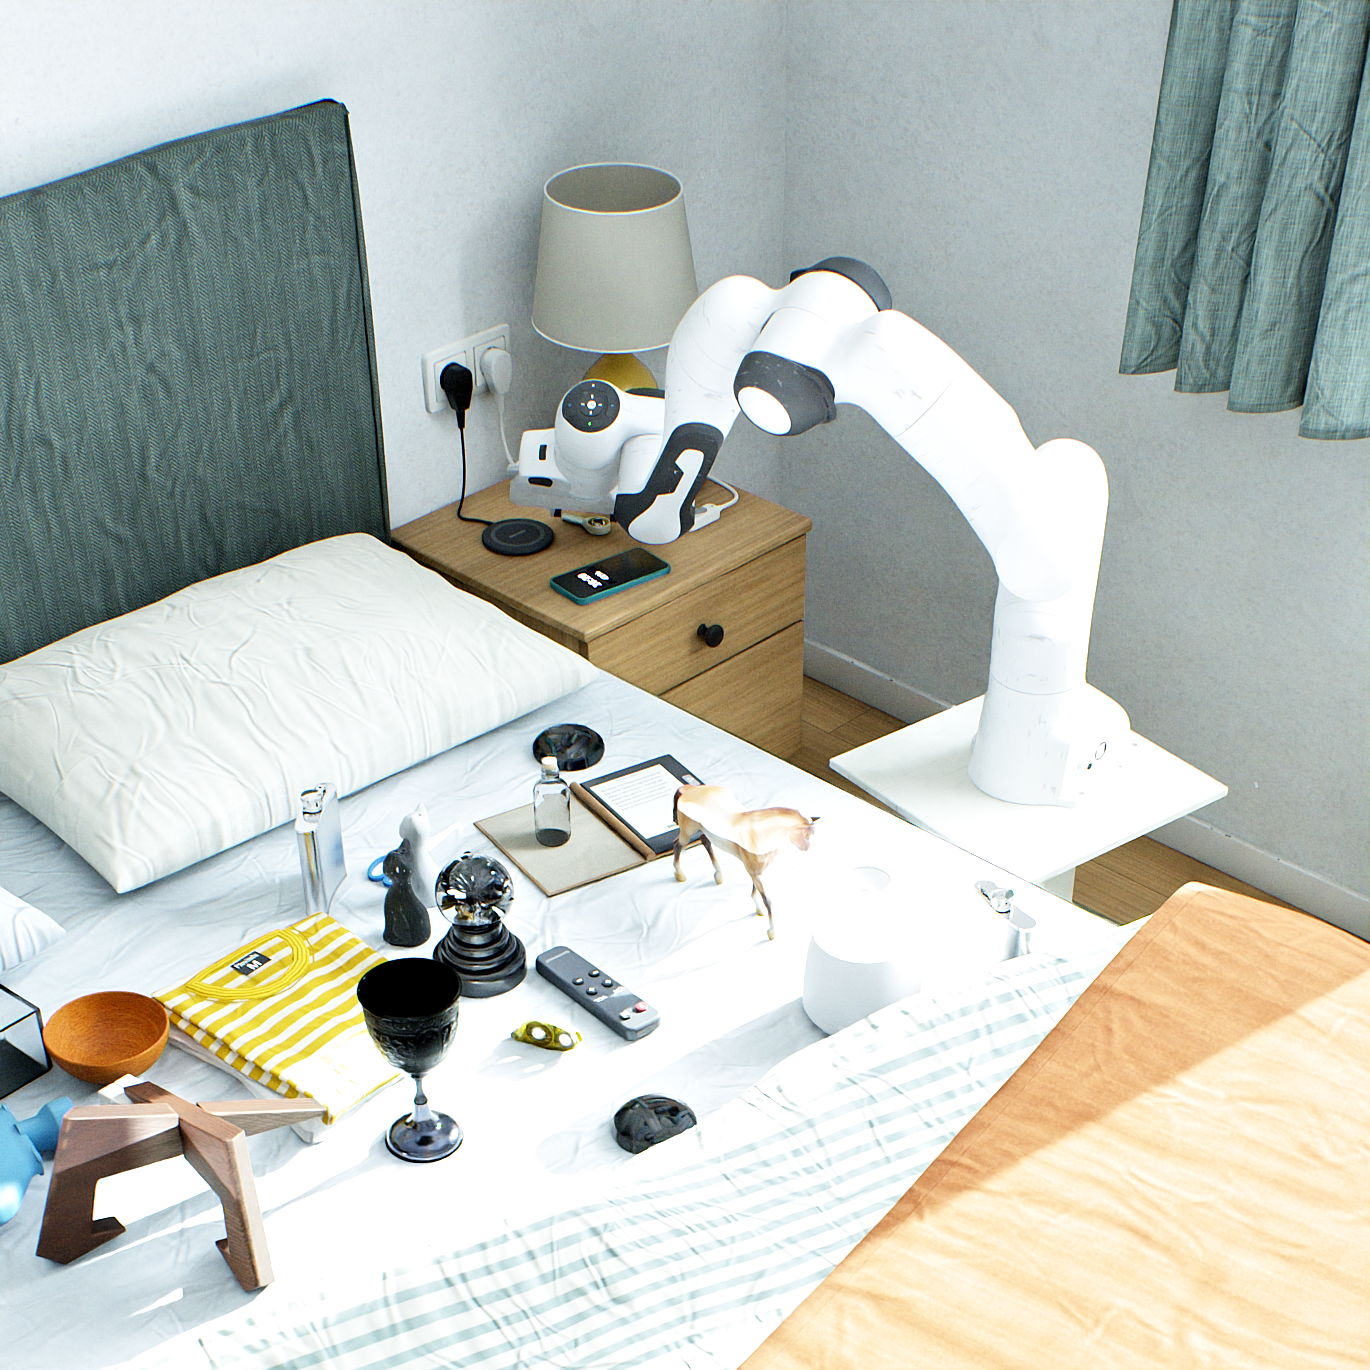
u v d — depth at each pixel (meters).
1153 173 3.026
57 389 2.880
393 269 3.261
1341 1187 2.299
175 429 3.023
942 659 3.983
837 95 3.576
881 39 3.477
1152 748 3.129
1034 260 3.485
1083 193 3.376
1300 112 2.871
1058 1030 2.456
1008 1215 2.267
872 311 2.819
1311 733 3.561
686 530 3.172
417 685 2.878
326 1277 2.147
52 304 2.826
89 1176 2.282
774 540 3.440
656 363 3.702
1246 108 2.919
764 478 4.006
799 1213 2.279
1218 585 3.544
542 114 3.323
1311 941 2.571
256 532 3.190
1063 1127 2.357
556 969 2.628
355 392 3.211
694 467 3.035
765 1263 2.234
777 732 3.658
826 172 3.658
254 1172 2.414
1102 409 3.531
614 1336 2.156
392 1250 2.335
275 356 3.085
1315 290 3.021
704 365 2.891
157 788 2.723
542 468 3.240
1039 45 3.310
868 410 2.794
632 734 3.004
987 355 3.622
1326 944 2.571
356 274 3.127
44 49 2.762
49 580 2.993
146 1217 2.367
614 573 3.340
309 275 3.067
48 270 2.805
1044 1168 2.314
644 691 3.098
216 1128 2.263
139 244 2.873
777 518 3.479
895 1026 2.439
